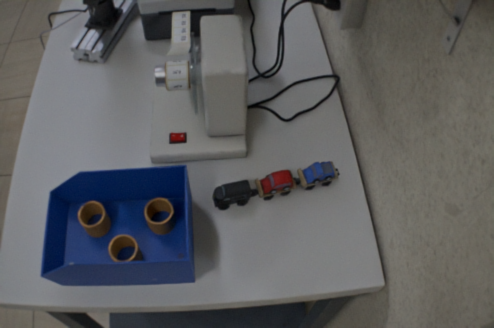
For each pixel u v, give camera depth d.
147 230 0.694
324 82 0.887
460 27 0.413
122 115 0.823
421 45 0.518
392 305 0.660
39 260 0.657
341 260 0.682
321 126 0.825
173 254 0.674
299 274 0.668
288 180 0.705
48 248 0.631
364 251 0.691
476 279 0.413
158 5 0.850
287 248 0.691
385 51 0.641
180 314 1.251
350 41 0.805
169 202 0.678
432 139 0.514
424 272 0.546
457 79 0.440
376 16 0.660
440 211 0.501
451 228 0.473
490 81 0.375
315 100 0.860
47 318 1.394
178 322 1.237
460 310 0.444
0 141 1.801
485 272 0.396
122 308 0.632
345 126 0.828
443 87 0.474
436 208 0.511
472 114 0.416
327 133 0.817
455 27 0.423
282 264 0.676
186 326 1.232
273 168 0.771
